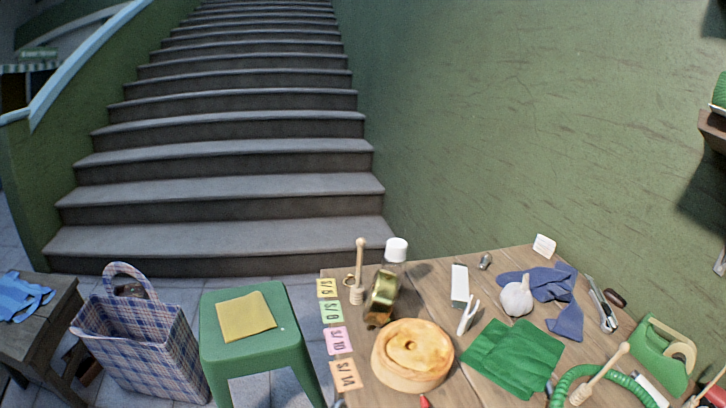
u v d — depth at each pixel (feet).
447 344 0.957
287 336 2.086
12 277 1.545
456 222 3.247
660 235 0.965
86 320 1.909
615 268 1.277
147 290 2.261
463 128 2.985
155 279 4.269
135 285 3.762
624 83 1.100
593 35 1.222
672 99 0.795
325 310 1.206
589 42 1.273
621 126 1.190
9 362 0.856
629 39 0.963
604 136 1.332
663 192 0.944
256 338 2.015
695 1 0.392
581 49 1.357
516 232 2.253
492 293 1.370
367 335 1.094
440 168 3.570
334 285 1.372
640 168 1.093
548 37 1.619
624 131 1.174
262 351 1.907
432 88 3.601
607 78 1.217
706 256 0.647
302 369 2.118
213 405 2.466
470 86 2.760
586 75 1.377
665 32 0.695
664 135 0.898
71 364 1.734
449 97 3.206
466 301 1.298
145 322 2.404
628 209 1.195
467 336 1.098
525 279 1.140
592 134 1.426
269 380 2.978
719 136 0.349
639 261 1.102
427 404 0.774
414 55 4.044
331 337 1.065
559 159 1.744
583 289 1.370
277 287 2.626
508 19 1.993
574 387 0.777
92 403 1.756
